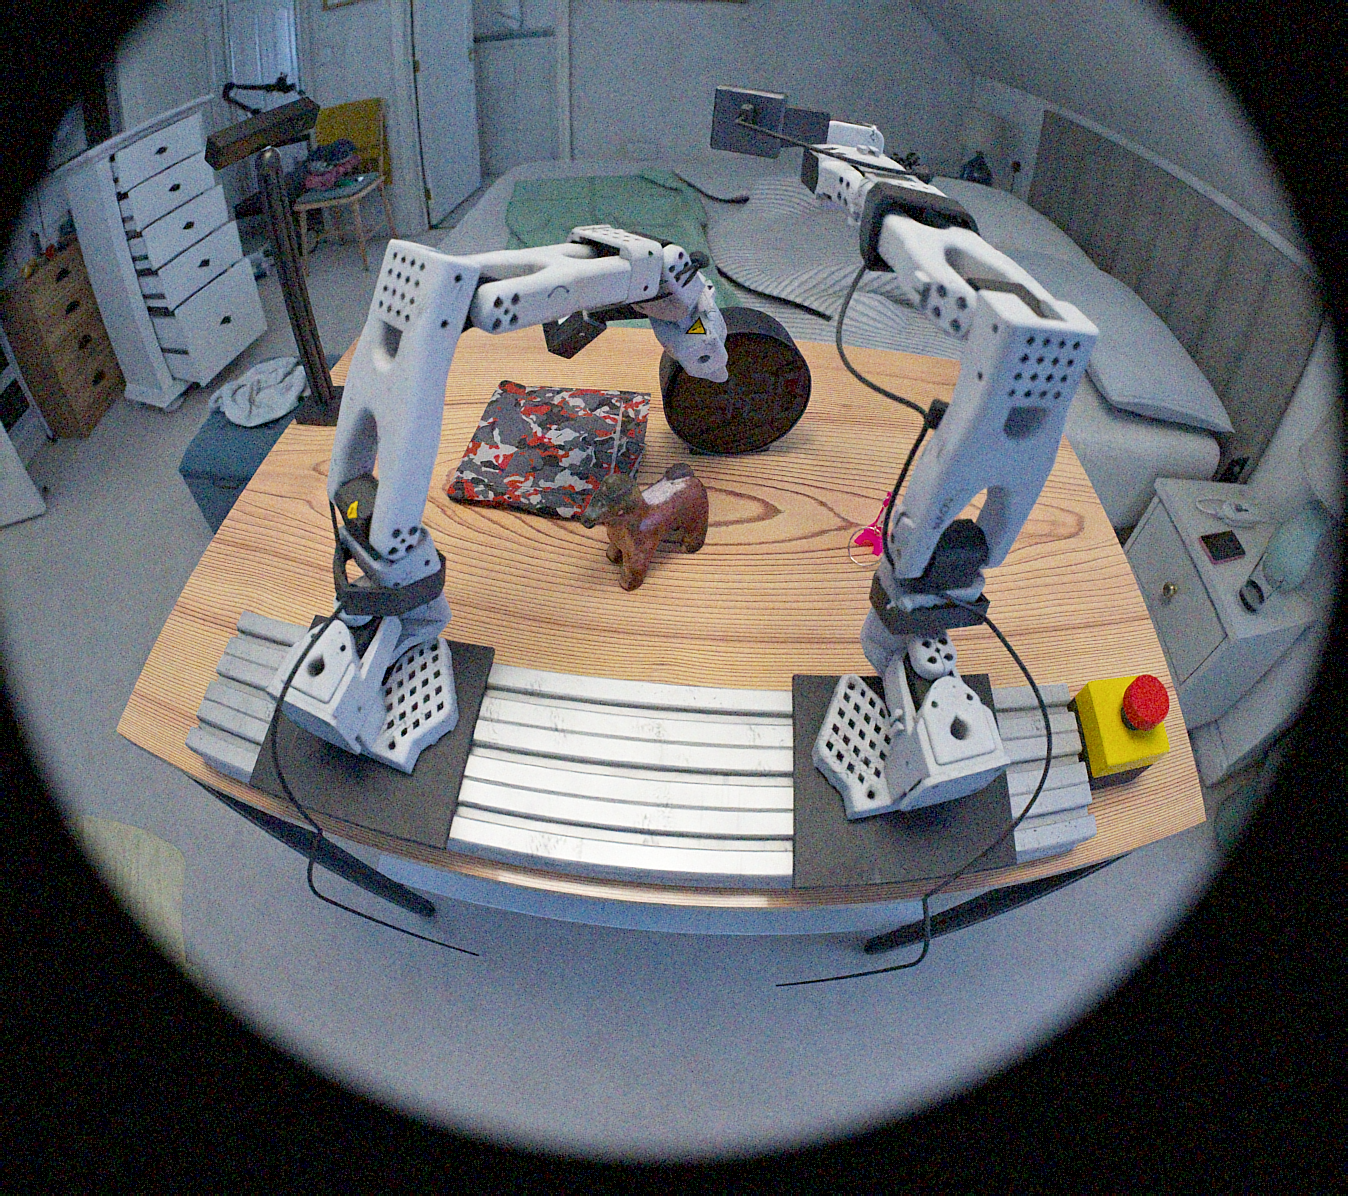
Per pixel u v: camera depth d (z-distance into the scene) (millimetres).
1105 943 730
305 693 265
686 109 2761
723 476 565
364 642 303
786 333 527
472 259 303
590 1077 659
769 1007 774
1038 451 228
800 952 857
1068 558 491
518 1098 608
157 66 1930
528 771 321
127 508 1601
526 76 3669
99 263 1566
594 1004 781
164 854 820
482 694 352
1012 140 2193
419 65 2661
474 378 674
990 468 233
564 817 301
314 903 853
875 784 292
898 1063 642
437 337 255
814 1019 746
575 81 2675
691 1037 732
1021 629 437
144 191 1468
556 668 418
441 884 760
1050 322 190
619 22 2454
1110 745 298
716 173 1863
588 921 738
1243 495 950
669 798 312
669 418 546
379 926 847
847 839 285
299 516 512
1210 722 1007
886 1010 740
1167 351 1014
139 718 335
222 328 1984
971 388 217
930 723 264
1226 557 805
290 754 303
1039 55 1520
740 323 504
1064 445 616
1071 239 1584
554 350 450
